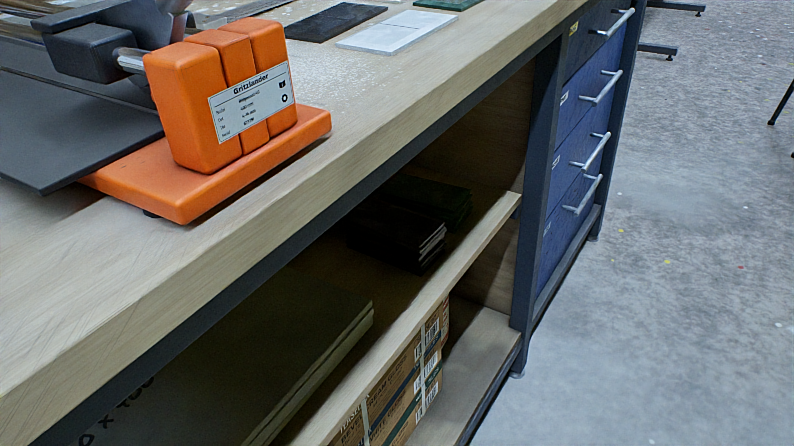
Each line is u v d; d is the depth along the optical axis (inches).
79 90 18.56
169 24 14.01
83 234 13.81
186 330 14.38
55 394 10.81
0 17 24.46
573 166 51.40
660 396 50.92
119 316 11.56
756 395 50.54
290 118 15.77
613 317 59.16
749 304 59.77
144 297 11.97
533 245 43.87
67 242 13.57
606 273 64.86
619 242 69.41
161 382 26.64
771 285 61.97
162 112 13.44
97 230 13.93
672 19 141.86
